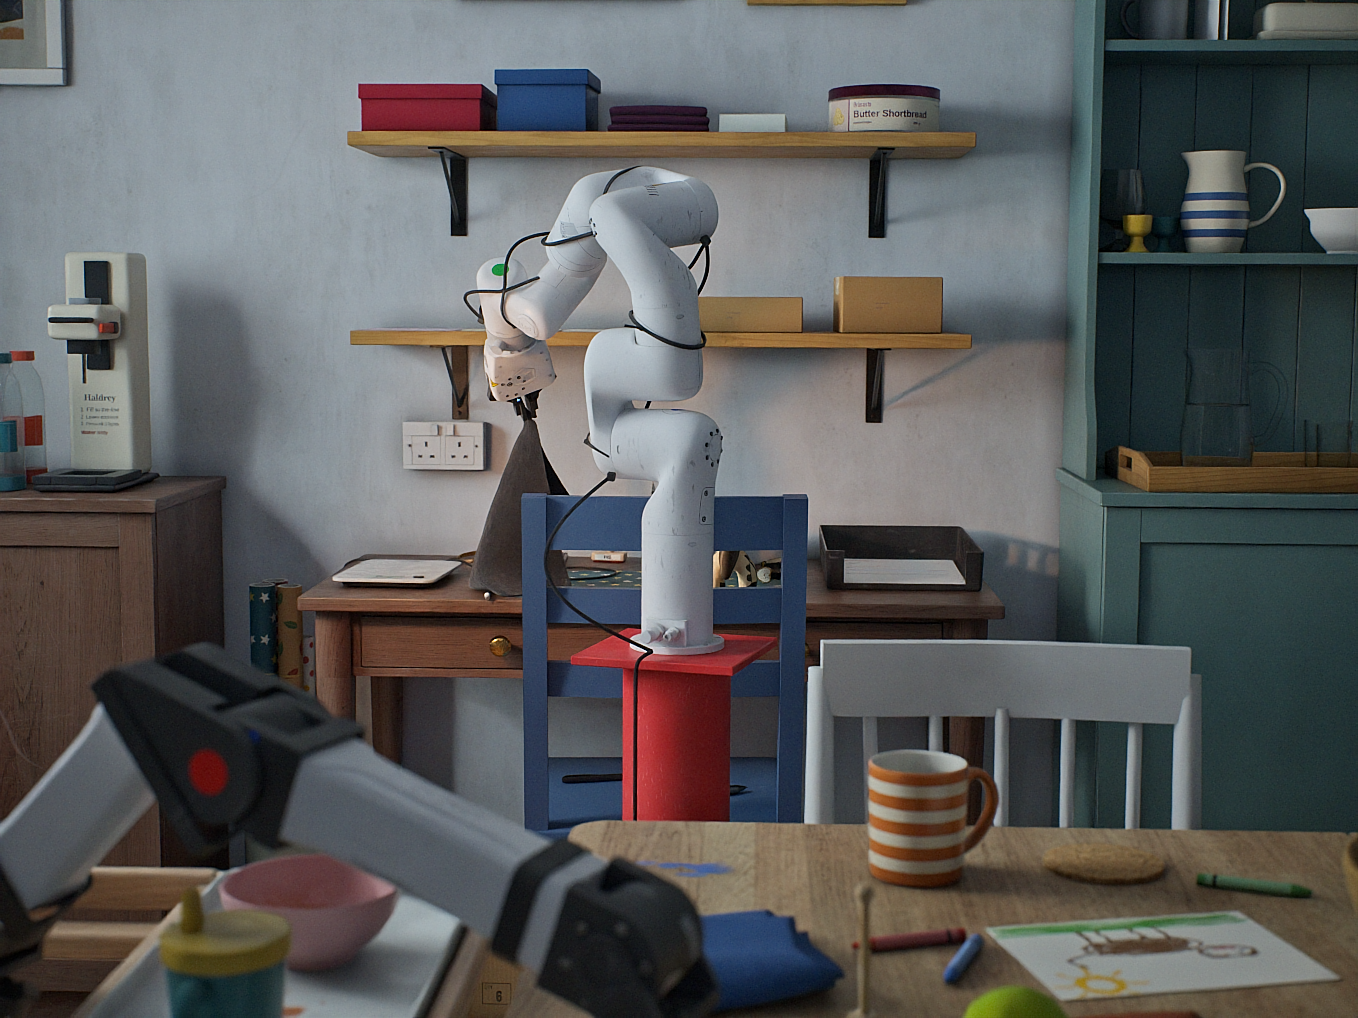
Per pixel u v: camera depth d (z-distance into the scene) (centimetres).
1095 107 306.5
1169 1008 125.8
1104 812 296.0
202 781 108.8
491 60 331.3
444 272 335.7
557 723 343.8
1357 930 141.6
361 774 108.4
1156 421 329.9
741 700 342.0
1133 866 155.4
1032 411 334.2
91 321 306.3
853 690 189.9
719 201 332.3
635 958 100.1
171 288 337.9
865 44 328.4
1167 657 187.0
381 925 131.1
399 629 293.9
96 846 117.0
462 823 106.1
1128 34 316.1
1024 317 332.4
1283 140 323.8
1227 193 311.3
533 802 270.7
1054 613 337.9
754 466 337.2
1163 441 330.2
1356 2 320.8
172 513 311.2
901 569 317.7
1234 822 296.2
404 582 297.1
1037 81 327.9
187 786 109.3
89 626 304.3
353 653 294.8
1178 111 324.0
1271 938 139.4
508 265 272.5
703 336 241.7
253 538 342.3
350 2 331.1
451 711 344.4
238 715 109.9
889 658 189.6
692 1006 104.6
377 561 317.2
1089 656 188.4
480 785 345.7
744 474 337.4
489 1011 315.5
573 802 286.2
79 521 301.6
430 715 344.6
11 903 116.9
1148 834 166.9
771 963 125.5
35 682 305.6
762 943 130.9
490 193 333.8
